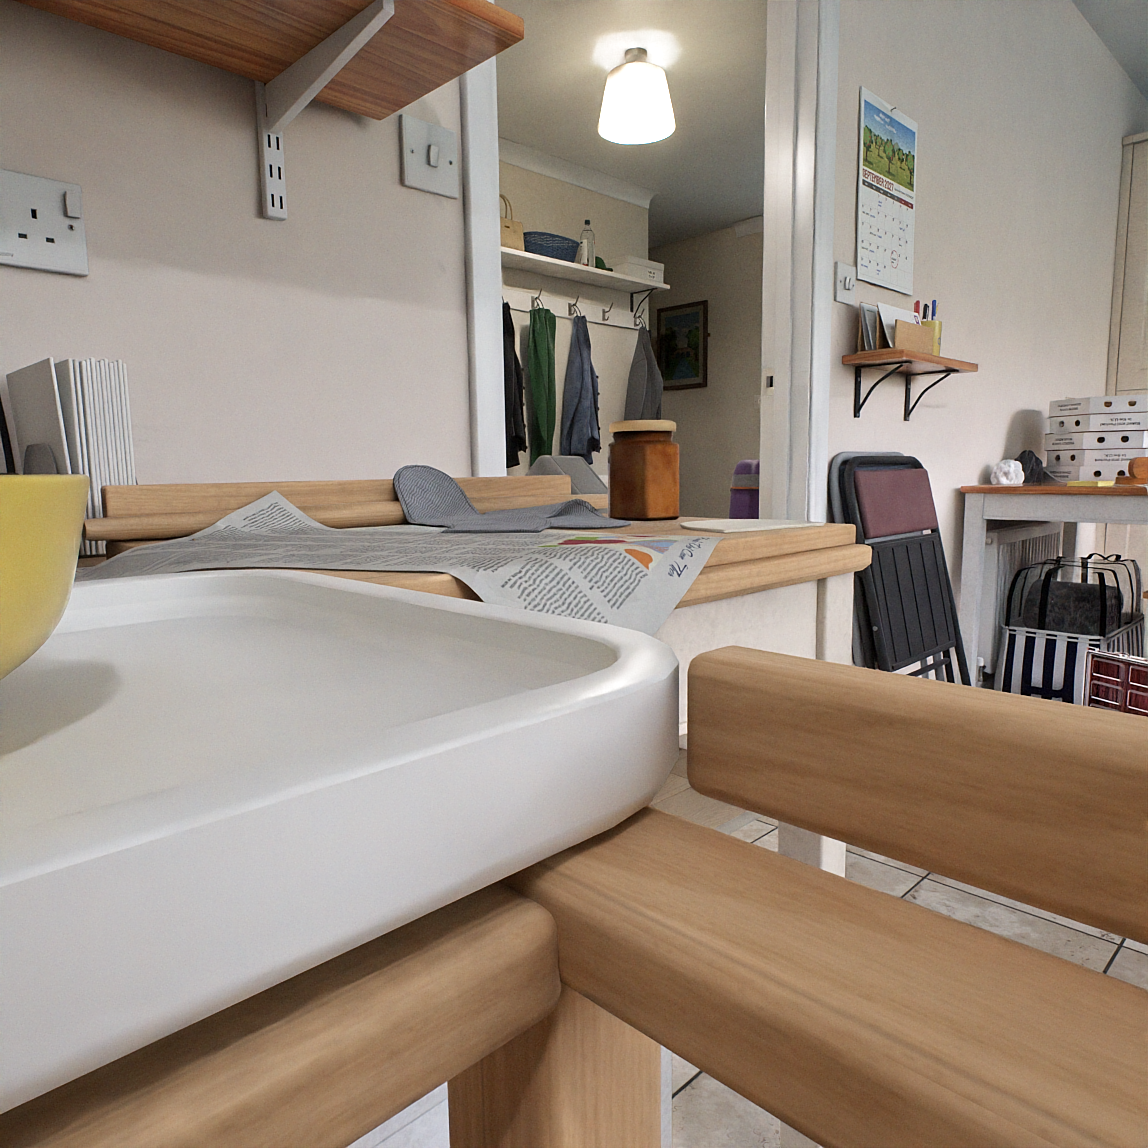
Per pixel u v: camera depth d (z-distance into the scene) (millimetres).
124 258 850
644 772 143
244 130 924
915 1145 89
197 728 164
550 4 2798
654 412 4722
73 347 824
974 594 2448
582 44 3065
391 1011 107
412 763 108
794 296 1826
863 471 1889
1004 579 2625
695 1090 1076
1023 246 2699
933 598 2067
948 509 2440
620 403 4760
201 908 90
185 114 880
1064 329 3077
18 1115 89
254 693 189
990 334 2559
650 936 115
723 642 609
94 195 827
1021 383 2795
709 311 5631
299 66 865
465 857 115
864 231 1924
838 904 121
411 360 1101
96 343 838
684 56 3165
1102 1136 79
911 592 1984
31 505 139
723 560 592
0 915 76
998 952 109
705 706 151
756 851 138
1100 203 3265
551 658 192
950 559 2482
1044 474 2739
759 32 2997
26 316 795
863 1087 93
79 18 784
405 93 946
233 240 925
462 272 1147
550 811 127
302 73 862
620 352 4724
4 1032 77
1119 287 3471
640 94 3025
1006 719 115
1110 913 107
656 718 146
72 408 677
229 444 940
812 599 697
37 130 789
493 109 1149
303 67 859
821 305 1808
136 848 84
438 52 854
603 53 3134
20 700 186
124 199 846
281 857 96
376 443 1074
